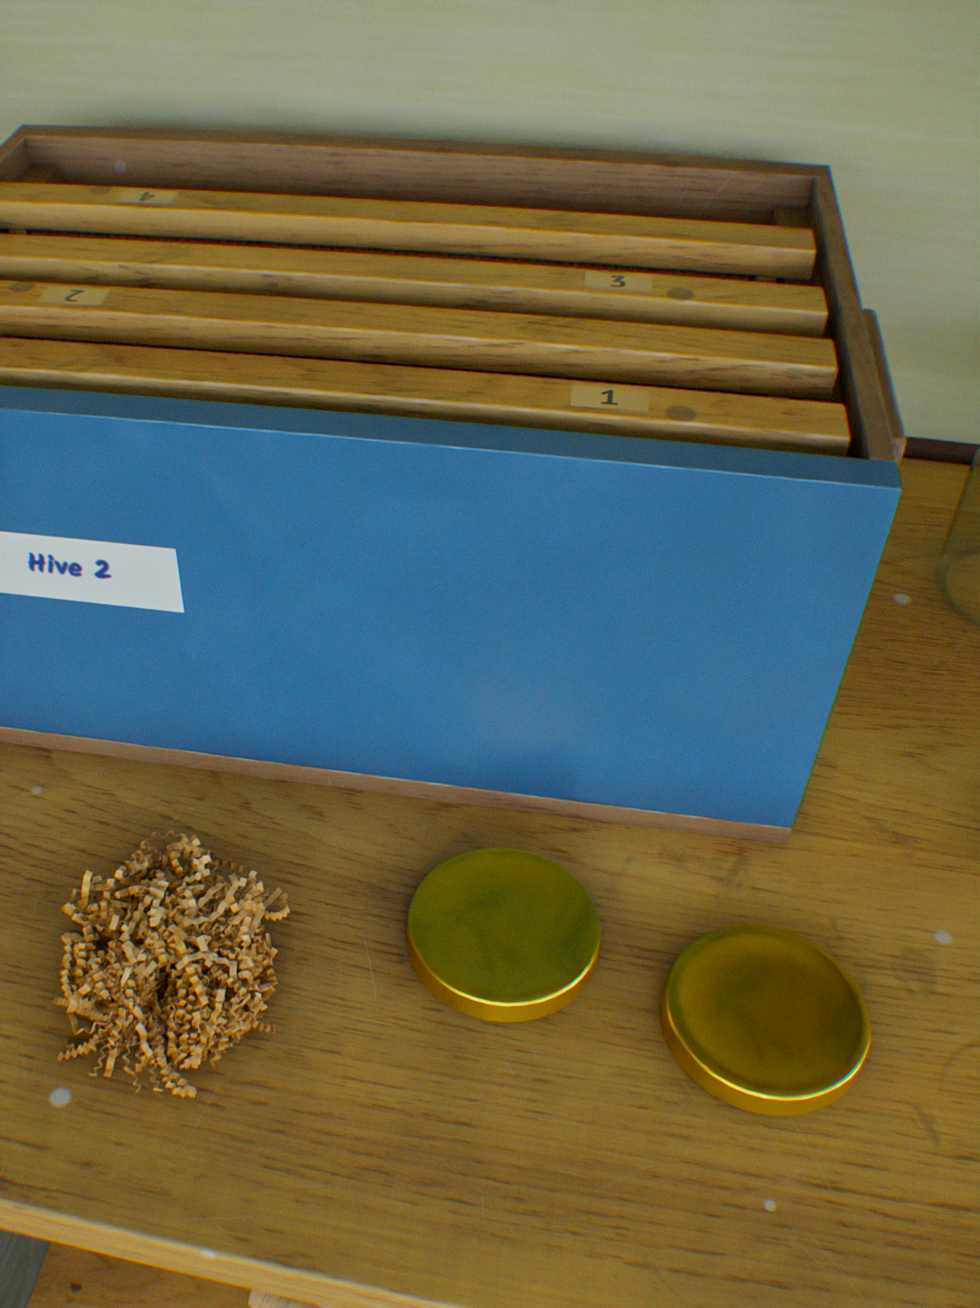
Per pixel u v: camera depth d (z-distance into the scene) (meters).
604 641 0.533
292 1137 0.497
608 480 0.480
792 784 0.566
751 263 0.610
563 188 0.691
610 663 0.540
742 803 0.580
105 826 0.614
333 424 0.497
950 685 0.666
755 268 0.611
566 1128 0.496
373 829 0.608
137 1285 1.038
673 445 0.480
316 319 0.560
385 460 0.494
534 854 0.578
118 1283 1.039
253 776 0.635
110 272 0.612
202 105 0.782
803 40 0.678
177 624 0.575
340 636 0.560
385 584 0.536
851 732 0.644
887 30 0.664
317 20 0.732
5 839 0.610
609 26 0.697
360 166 0.706
